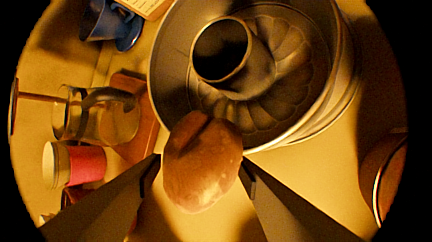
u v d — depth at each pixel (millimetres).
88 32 340
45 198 414
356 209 151
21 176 345
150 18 326
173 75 232
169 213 285
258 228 204
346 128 162
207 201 74
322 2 118
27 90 313
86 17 338
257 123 201
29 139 346
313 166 177
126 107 263
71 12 324
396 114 137
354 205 152
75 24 342
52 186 310
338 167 164
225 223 228
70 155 343
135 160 310
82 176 359
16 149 323
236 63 222
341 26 98
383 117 144
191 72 256
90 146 401
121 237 50
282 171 194
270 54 181
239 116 214
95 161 382
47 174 356
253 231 207
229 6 211
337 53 100
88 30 342
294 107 178
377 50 147
